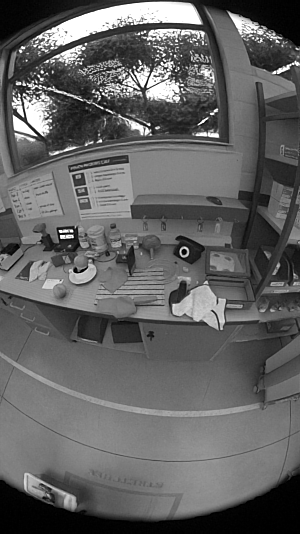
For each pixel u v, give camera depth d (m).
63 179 0.902
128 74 3.324
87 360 1.244
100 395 0.986
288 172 0.648
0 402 0.702
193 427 0.720
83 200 0.985
